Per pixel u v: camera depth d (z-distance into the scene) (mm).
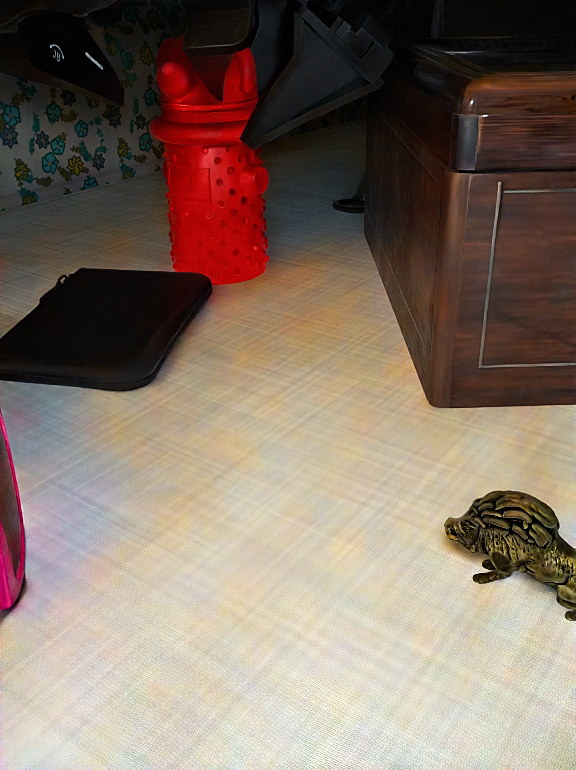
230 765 185
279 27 485
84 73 375
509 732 191
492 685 204
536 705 198
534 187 292
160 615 230
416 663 211
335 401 346
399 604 232
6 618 230
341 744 189
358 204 643
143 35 739
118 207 667
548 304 316
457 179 291
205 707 200
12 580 219
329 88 426
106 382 352
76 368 355
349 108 1064
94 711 199
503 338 323
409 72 376
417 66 363
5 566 213
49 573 247
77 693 205
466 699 201
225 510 275
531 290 312
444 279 311
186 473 297
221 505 278
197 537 262
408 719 195
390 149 434
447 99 294
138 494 285
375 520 269
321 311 443
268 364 382
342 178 752
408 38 505
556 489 283
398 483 288
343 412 337
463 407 338
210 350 398
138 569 248
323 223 609
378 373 371
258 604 233
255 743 190
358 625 225
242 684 206
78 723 196
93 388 357
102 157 737
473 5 1487
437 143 314
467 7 1469
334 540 259
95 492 287
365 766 184
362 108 1092
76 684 207
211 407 344
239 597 236
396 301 428
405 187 387
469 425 325
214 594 237
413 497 280
